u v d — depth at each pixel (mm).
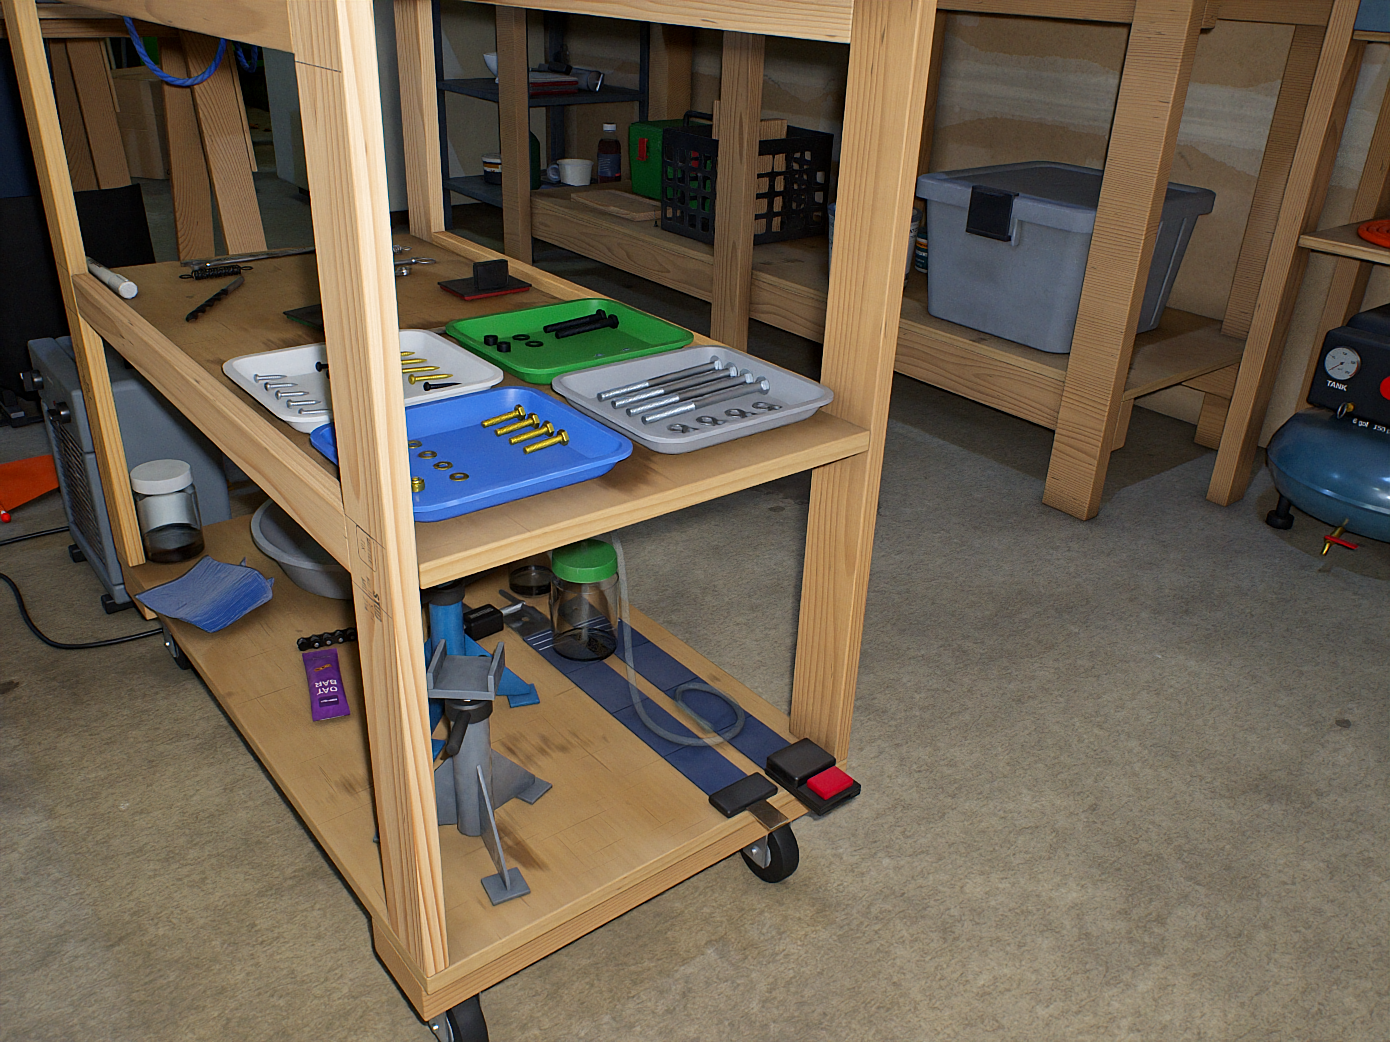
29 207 1991
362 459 681
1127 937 1116
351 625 1275
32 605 1590
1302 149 1778
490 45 3701
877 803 1281
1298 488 1824
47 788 1253
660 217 2961
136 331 1053
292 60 3741
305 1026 991
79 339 1264
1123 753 1379
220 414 899
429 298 1235
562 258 3477
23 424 2154
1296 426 1884
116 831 1197
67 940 1066
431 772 772
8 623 1546
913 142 842
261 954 1059
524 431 898
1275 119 2024
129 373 1483
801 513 1942
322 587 1308
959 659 1552
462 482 809
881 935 1107
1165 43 1641
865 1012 1026
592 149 3826
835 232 911
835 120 2958
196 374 955
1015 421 2371
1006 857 1211
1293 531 1949
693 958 1074
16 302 2055
